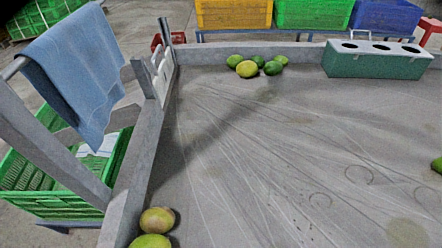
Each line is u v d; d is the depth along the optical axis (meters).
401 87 0.687
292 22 2.052
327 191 0.448
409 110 0.612
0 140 1.509
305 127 0.566
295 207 0.427
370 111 0.606
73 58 0.279
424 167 0.483
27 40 2.836
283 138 0.542
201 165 0.492
